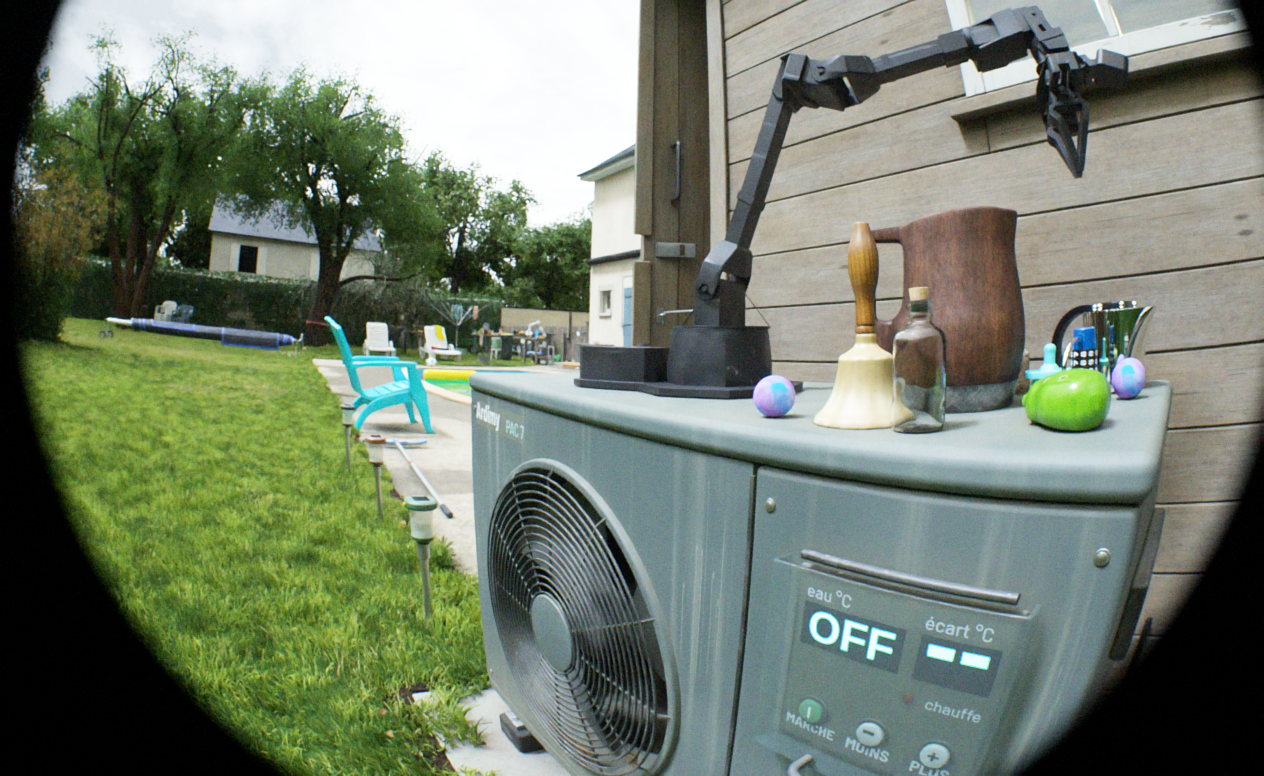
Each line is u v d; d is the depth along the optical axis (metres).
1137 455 0.195
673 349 0.723
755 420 0.458
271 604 1.037
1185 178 0.564
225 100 12.334
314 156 15.010
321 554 1.440
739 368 0.676
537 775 0.641
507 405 0.810
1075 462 0.223
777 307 1.282
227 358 7.760
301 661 0.849
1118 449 0.210
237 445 2.648
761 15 1.382
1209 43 0.483
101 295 13.067
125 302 10.647
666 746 0.434
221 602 0.969
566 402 0.655
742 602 0.404
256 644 0.842
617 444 0.572
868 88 0.687
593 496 0.589
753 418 0.470
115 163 9.686
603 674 0.525
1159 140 0.603
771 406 0.461
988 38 0.588
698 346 0.687
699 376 0.681
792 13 1.296
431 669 0.925
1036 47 0.545
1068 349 0.351
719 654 0.414
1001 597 0.229
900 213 1.029
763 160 0.722
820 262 1.180
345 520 1.887
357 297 19.218
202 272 15.891
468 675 0.943
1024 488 0.244
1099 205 0.699
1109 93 0.677
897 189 1.038
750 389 0.634
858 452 0.341
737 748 0.370
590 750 0.548
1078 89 0.519
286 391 5.274
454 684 0.901
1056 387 0.287
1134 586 0.227
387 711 0.743
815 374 1.160
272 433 3.077
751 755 0.356
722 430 0.447
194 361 6.474
